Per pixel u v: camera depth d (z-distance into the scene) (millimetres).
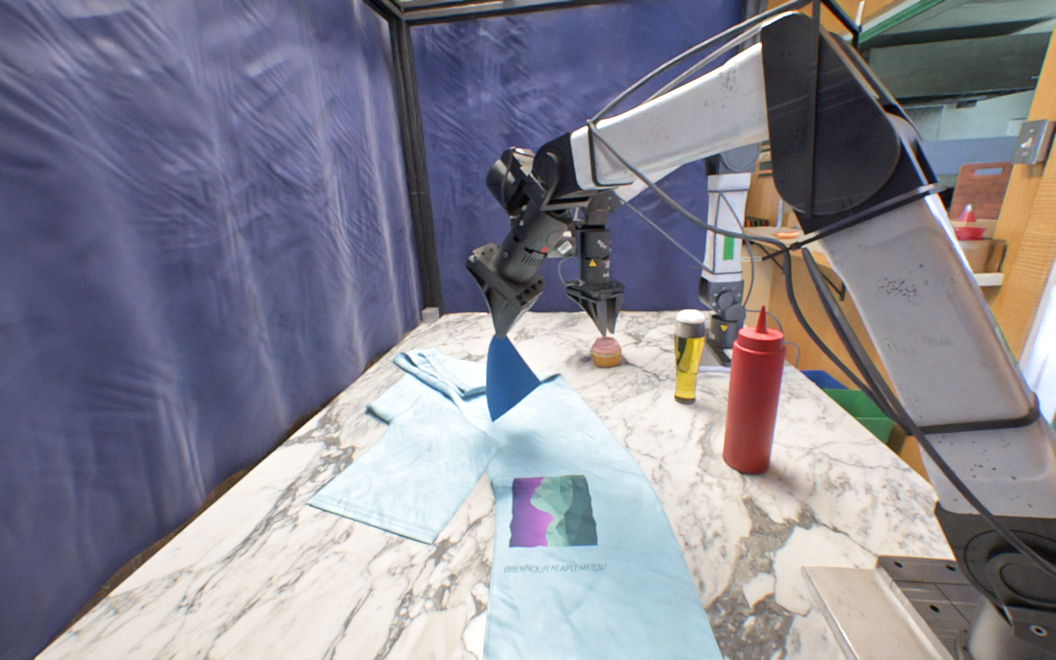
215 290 536
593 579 387
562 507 476
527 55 1020
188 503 493
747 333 485
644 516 456
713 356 827
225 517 493
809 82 247
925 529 423
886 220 247
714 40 277
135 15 445
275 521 483
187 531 475
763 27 259
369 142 913
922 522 431
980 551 252
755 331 485
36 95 361
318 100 752
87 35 407
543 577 392
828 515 446
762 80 277
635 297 1169
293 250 684
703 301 844
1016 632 242
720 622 346
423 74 1071
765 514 453
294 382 695
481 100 1067
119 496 430
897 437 1750
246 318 584
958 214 2015
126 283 431
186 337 507
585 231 786
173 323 492
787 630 337
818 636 331
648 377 783
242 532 469
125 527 436
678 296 1163
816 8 236
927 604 328
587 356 895
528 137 1078
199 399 525
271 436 628
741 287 793
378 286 958
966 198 1988
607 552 415
